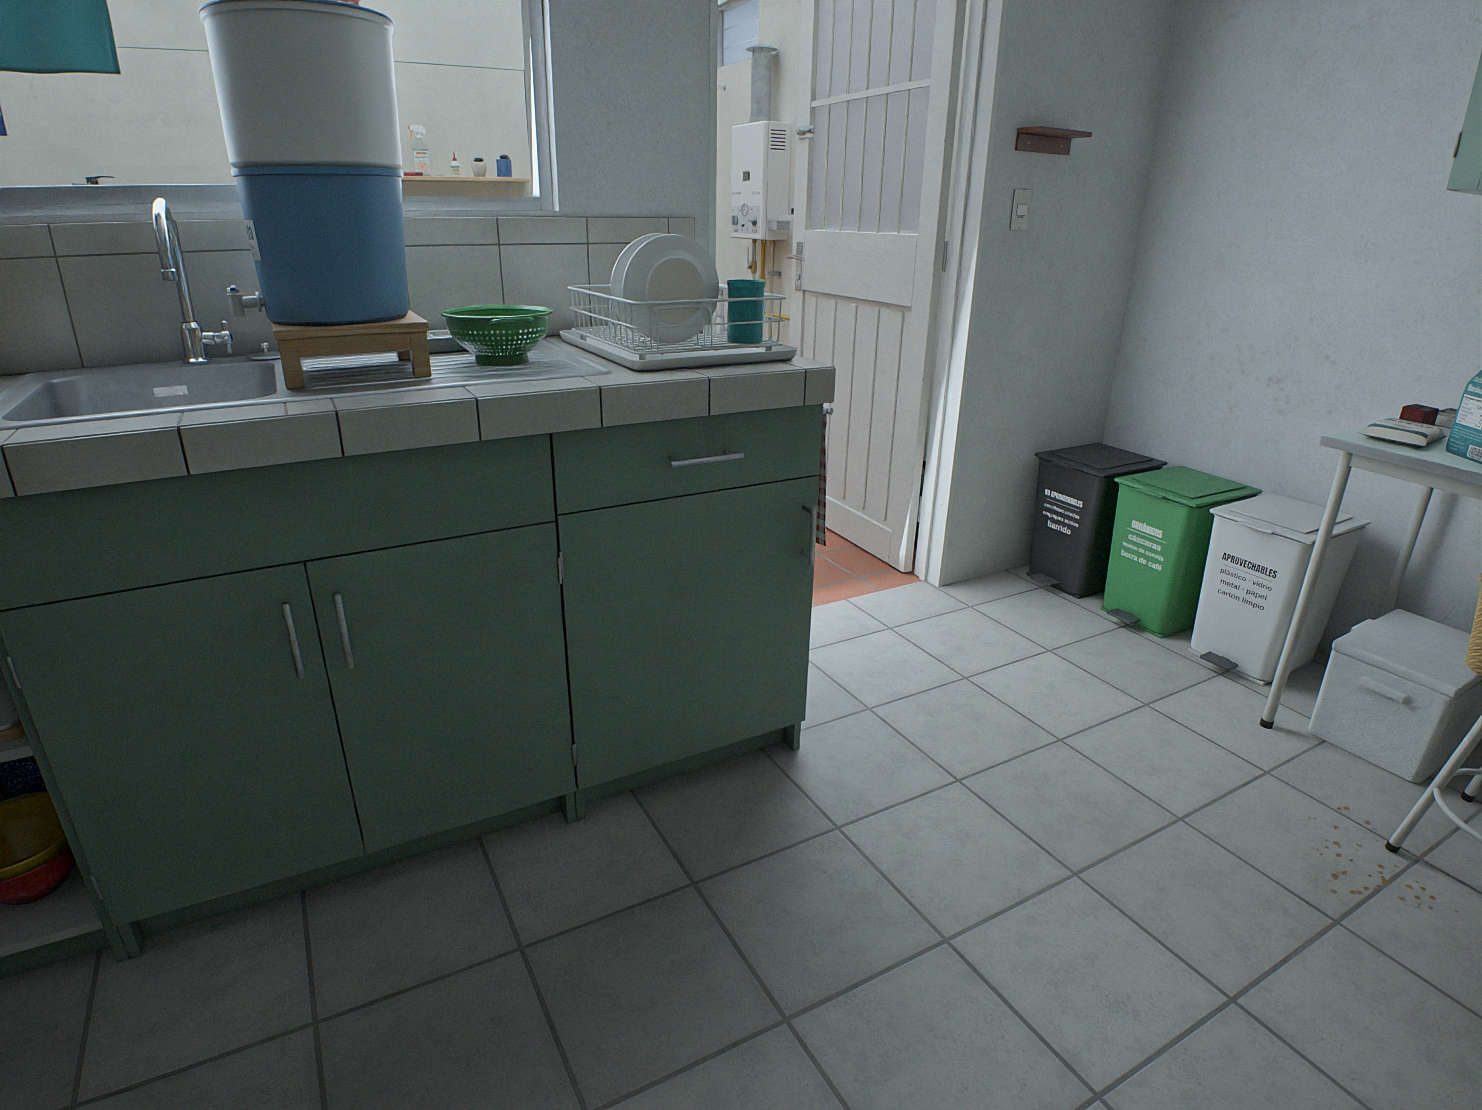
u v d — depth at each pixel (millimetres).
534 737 1552
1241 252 2406
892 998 1312
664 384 1394
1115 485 2580
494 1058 1203
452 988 1315
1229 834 1671
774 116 3890
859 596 2724
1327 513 1816
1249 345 2437
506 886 1524
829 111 2845
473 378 1385
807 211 3068
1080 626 2542
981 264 2415
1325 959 1373
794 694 1841
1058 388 2757
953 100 2326
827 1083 1177
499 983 1326
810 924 1453
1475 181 1636
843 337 3007
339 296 1274
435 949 1386
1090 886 1539
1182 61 2446
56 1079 1134
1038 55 2256
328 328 1279
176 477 1121
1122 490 2484
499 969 1352
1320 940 1412
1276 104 2237
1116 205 2597
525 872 1559
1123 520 2502
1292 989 1318
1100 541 2654
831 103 2820
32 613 1089
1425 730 1776
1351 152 2097
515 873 1555
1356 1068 1183
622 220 1861
